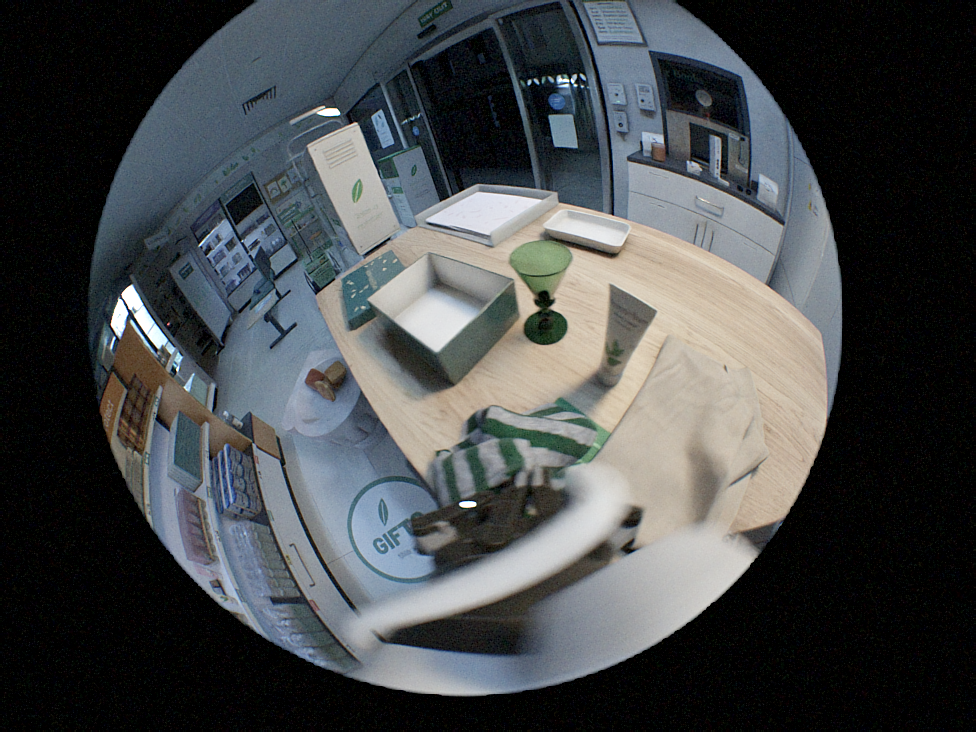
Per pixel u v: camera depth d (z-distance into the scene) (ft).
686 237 2.885
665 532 0.354
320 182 2.050
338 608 1.187
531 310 1.305
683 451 0.552
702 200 2.167
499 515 0.322
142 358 1.105
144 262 4.623
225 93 2.237
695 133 2.327
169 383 1.635
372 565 2.233
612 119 3.339
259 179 9.888
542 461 0.632
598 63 2.429
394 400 1.127
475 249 1.893
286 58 2.953
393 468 3.551
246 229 10.641
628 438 0.668
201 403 2.329
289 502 2.816
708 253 1.187
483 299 1.435
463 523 0.359
